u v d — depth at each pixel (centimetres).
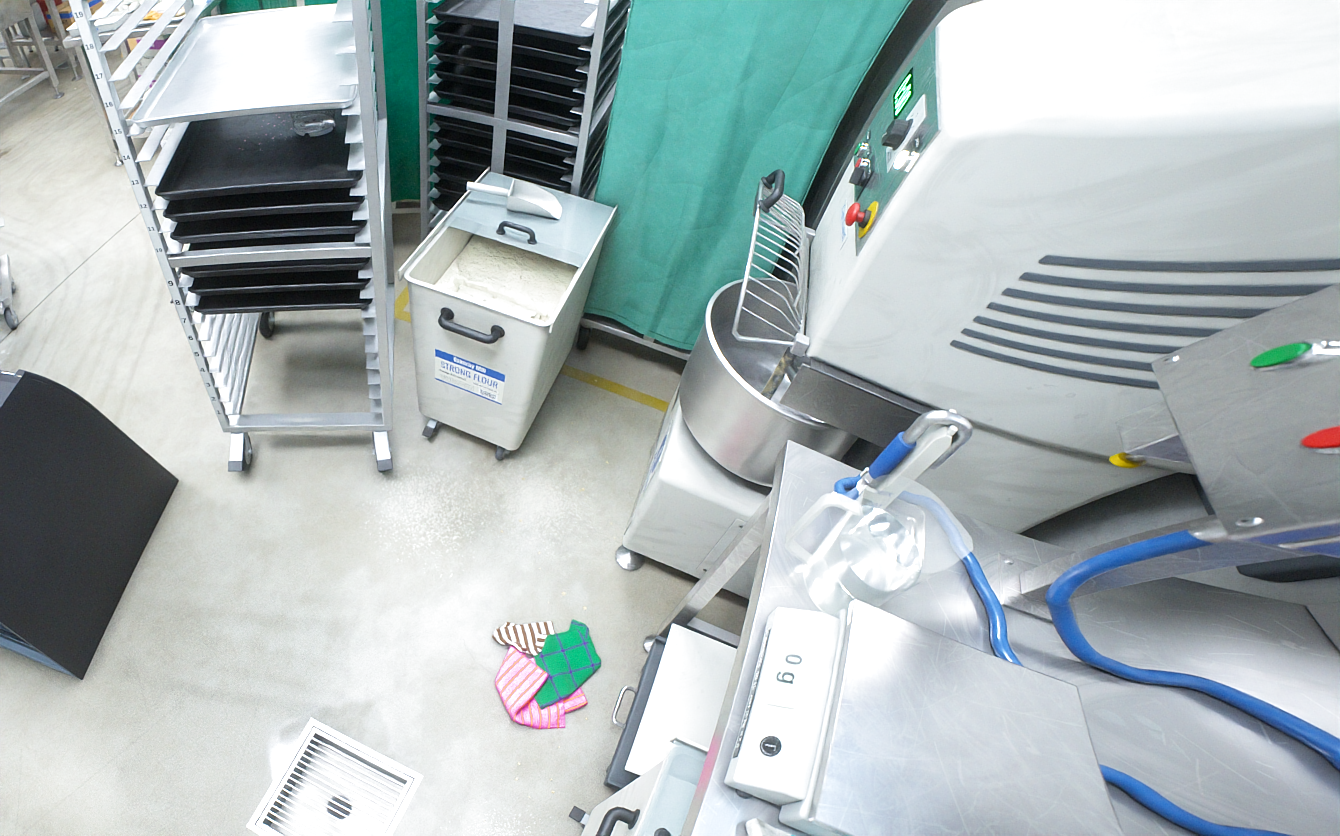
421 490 203.3
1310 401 53.9
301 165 137.4
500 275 181.1
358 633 179.9
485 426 193.9
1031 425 87.8
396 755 161.0
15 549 140.5
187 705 171.9
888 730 63.9
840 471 95.0
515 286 178.2
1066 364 79.5
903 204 75.6
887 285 84.9
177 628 184.5
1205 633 76.0
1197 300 70.4
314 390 229.0
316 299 163.3
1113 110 62.8
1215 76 64.0
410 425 217.5
